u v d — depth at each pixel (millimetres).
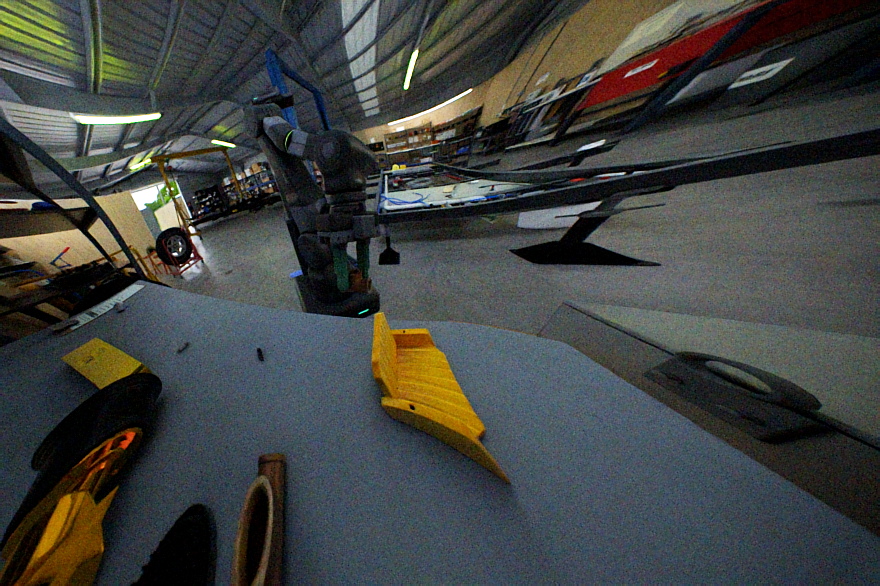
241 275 2759
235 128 8225
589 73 3889
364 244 319
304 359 275
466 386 169
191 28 2769
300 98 6609
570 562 122
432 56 5531
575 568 122
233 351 330
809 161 966
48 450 195
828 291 962
